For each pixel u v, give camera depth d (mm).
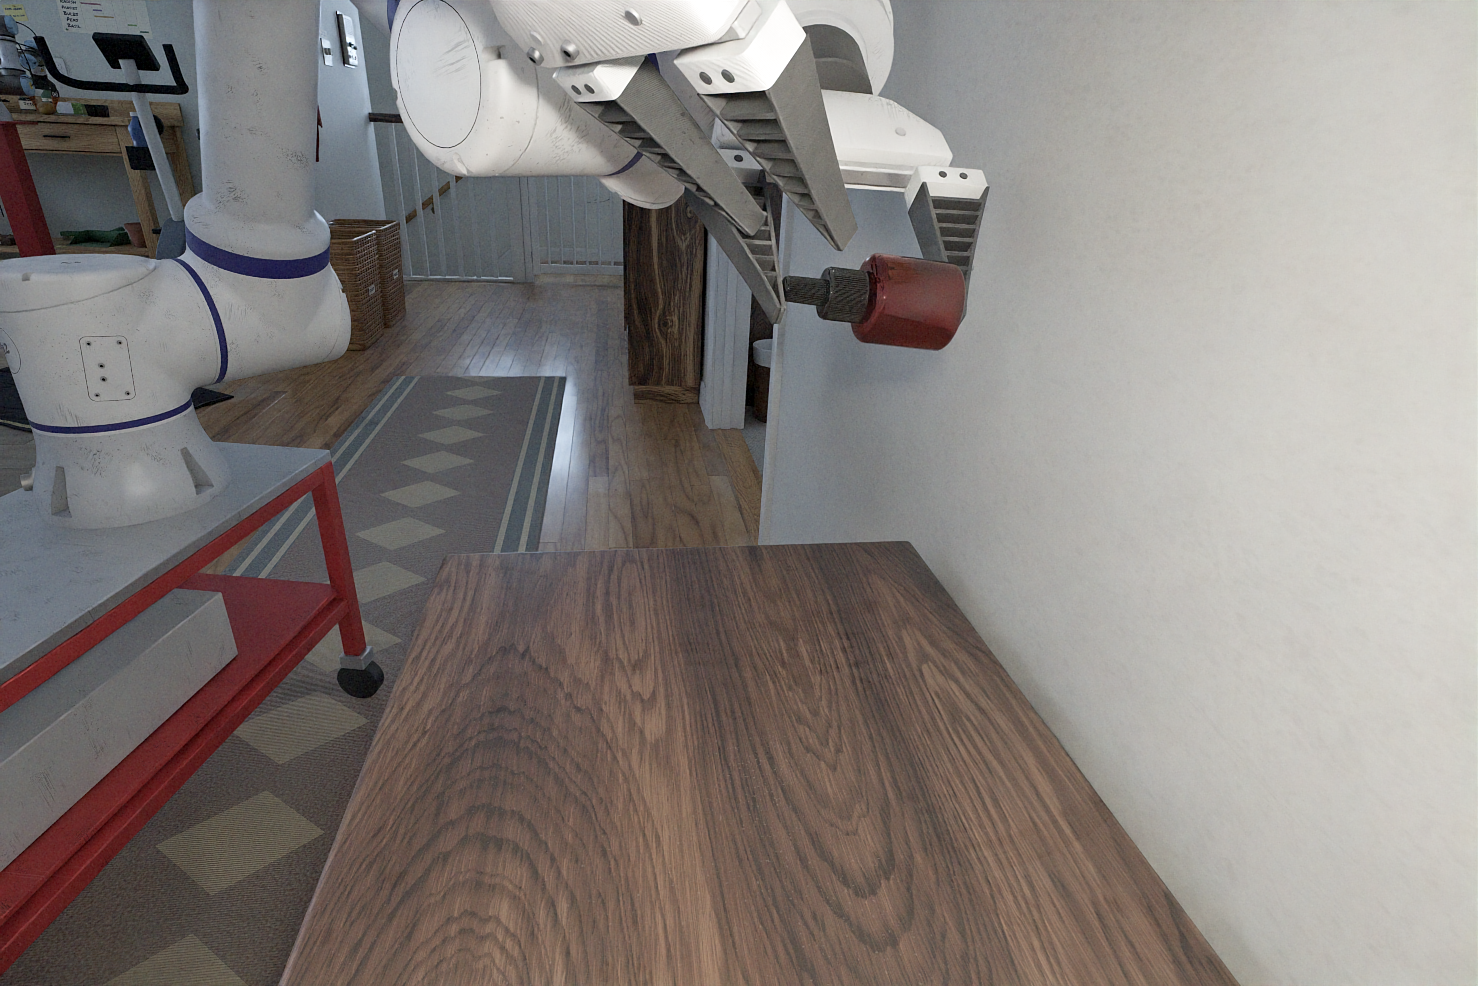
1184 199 442
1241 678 408
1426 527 314
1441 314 306
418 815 446
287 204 905
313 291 984
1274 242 383
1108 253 510
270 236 909
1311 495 365
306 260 947
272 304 951
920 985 368
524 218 4745
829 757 502
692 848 433
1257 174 392
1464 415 299
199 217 892
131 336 851
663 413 2691
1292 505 375
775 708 544
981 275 685
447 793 461
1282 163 377
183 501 921
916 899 410
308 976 359
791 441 1427
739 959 376
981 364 688
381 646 1416
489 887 405
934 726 534
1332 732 357
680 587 685
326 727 1220
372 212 4437
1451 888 307
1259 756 398
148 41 4091
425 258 4769
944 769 497
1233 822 415
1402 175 320
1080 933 396
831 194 264
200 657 963
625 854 428
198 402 2557
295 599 1160
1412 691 320
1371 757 338
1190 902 448
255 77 806
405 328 3658
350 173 4071
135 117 3059
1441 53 305
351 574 1203
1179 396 449
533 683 557
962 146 717
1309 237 364
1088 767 543
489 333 3639
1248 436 401
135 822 814
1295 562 374
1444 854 309
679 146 297
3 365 2866
